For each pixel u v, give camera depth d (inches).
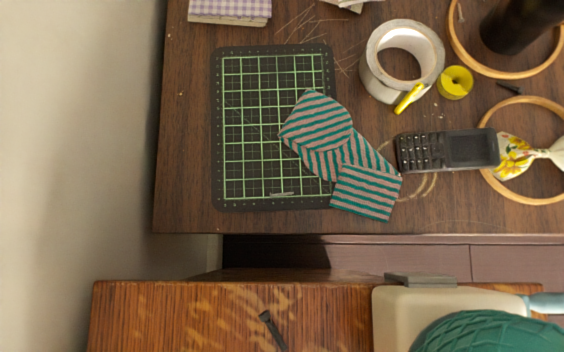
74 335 14.63
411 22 20.81
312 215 20.64
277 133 21.46
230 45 22.66
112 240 18.00
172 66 22.41
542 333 7.68
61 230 13.72
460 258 49.31
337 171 20.82
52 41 13.13
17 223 11.38
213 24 22.94
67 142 14.09
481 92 22.01
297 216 20.63
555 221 20.52
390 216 20.61
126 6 19.57
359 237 49.89
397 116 21.74
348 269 45.43
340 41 22.69
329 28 22.86
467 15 23.00
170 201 20.81
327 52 22.44
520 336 7.65
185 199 20.83
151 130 23.56
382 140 21.46
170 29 22.89
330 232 20.45
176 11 23.13
